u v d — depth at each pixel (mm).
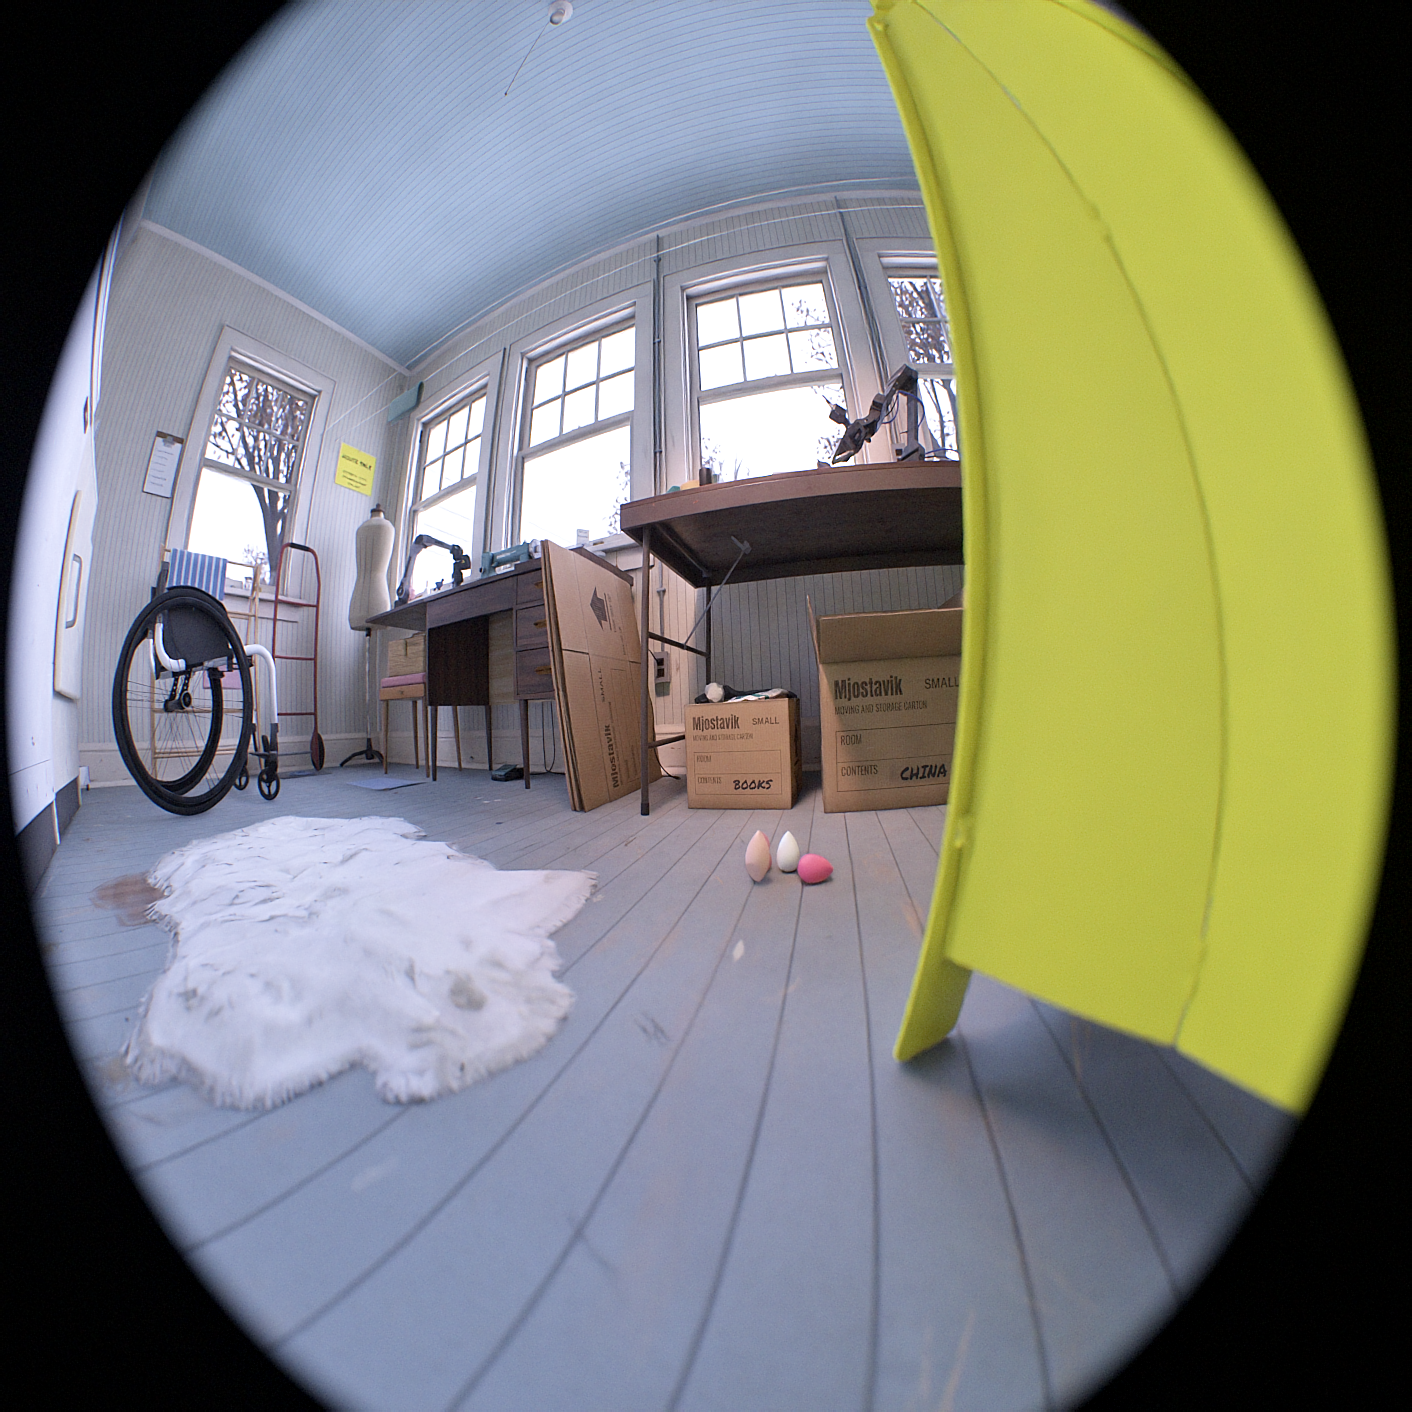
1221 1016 57
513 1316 86
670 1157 208
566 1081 272
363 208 1214
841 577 1783
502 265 2068
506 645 2218
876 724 1049
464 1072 253
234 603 1484
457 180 1361
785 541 1532
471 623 2125
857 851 775
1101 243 96
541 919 543
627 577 1939
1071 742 168
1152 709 123
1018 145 113
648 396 2042
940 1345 57
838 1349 74
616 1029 344
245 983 202
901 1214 140
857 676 1062
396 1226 109
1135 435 116
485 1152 189
